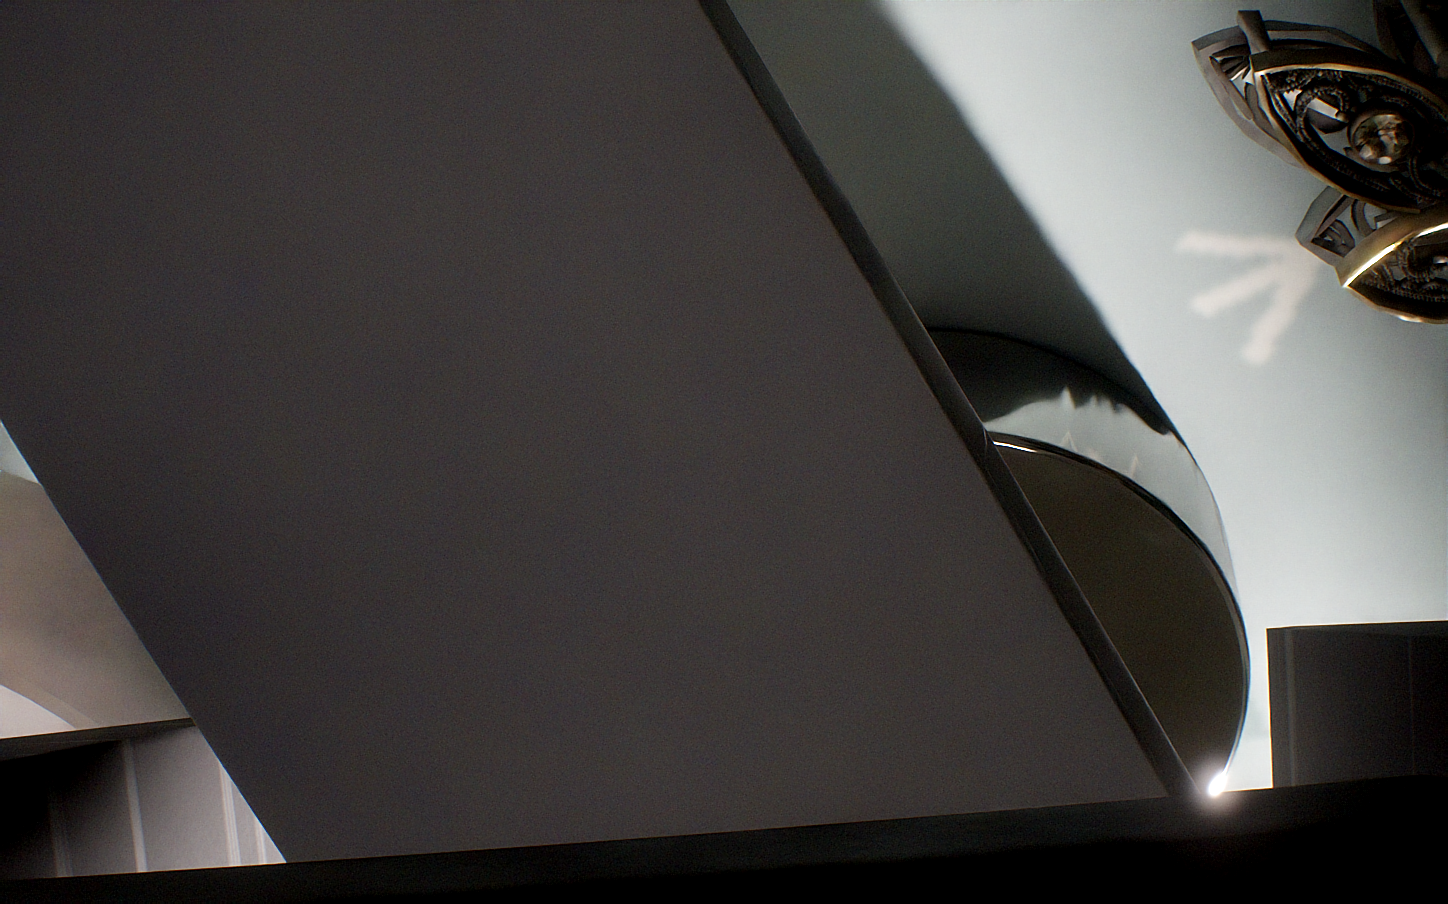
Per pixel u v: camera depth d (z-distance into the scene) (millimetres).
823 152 257
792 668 139
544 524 138
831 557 138
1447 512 280
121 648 257
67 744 138
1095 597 266
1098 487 259
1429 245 240
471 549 139
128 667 256
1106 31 250
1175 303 266
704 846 53
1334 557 283
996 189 259
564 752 141
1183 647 269
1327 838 51
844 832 53
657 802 141
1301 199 260
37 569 260
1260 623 287
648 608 139
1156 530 261
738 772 141
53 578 260
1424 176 237
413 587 139
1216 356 269
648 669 140
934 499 137
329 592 139
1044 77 253
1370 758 147
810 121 255
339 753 142
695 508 137
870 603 138
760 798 141
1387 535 281
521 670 140
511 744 141
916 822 53
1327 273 264
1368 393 272
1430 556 283
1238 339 268
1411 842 51
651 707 140
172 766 147
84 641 256
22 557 261
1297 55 230
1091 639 141
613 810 141
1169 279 265
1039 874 51
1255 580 284
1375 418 273
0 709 255
